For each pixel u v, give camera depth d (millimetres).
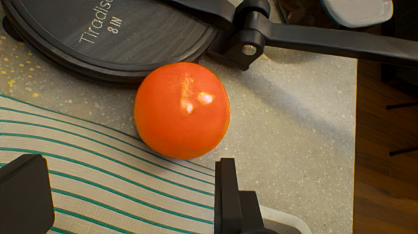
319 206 312
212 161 279
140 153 240
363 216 1488
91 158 214
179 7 263
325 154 334
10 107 219
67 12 226
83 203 195
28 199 101
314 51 279
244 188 284
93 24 231
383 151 1674
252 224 82
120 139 242
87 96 250
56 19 221
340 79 378
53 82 243
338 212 319
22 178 97
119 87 247
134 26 244
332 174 331
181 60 252
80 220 189
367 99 1742
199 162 273
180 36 259
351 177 340
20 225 97
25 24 211
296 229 273
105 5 239
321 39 273
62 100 242
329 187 324
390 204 1583
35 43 212
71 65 218
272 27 284
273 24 285
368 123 1689
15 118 214
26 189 100
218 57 290
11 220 92
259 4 277
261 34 269
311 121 340
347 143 352
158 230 209
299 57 360
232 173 95
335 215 317
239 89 313
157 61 244
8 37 239
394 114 1801
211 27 273
